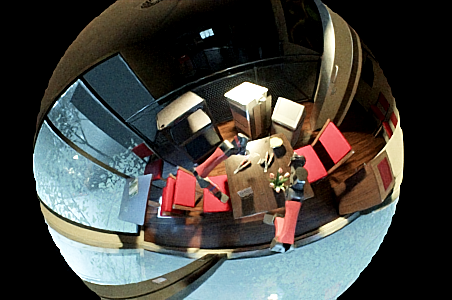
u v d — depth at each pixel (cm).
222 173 189.8
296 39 139.4
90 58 79.6
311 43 110.4
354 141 126.5
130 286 25.2
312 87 183.5
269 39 398.9
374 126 107.7
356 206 62.0
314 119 155.0
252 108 140.0
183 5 105.4
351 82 79.5
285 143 100.9
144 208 115.9
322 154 145.1
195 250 131.5
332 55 59.9
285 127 126.3
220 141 200.8
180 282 44.7
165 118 138.8
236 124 200.0
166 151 268.5
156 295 25.5
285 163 91.8
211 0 117.4
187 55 872.1
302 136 172.6
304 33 107.1
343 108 120.2
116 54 162.2
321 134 95.4
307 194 73.0
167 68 433.0
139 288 26.9
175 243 150.9
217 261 86.9
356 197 63.8
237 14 405.4
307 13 57.1
